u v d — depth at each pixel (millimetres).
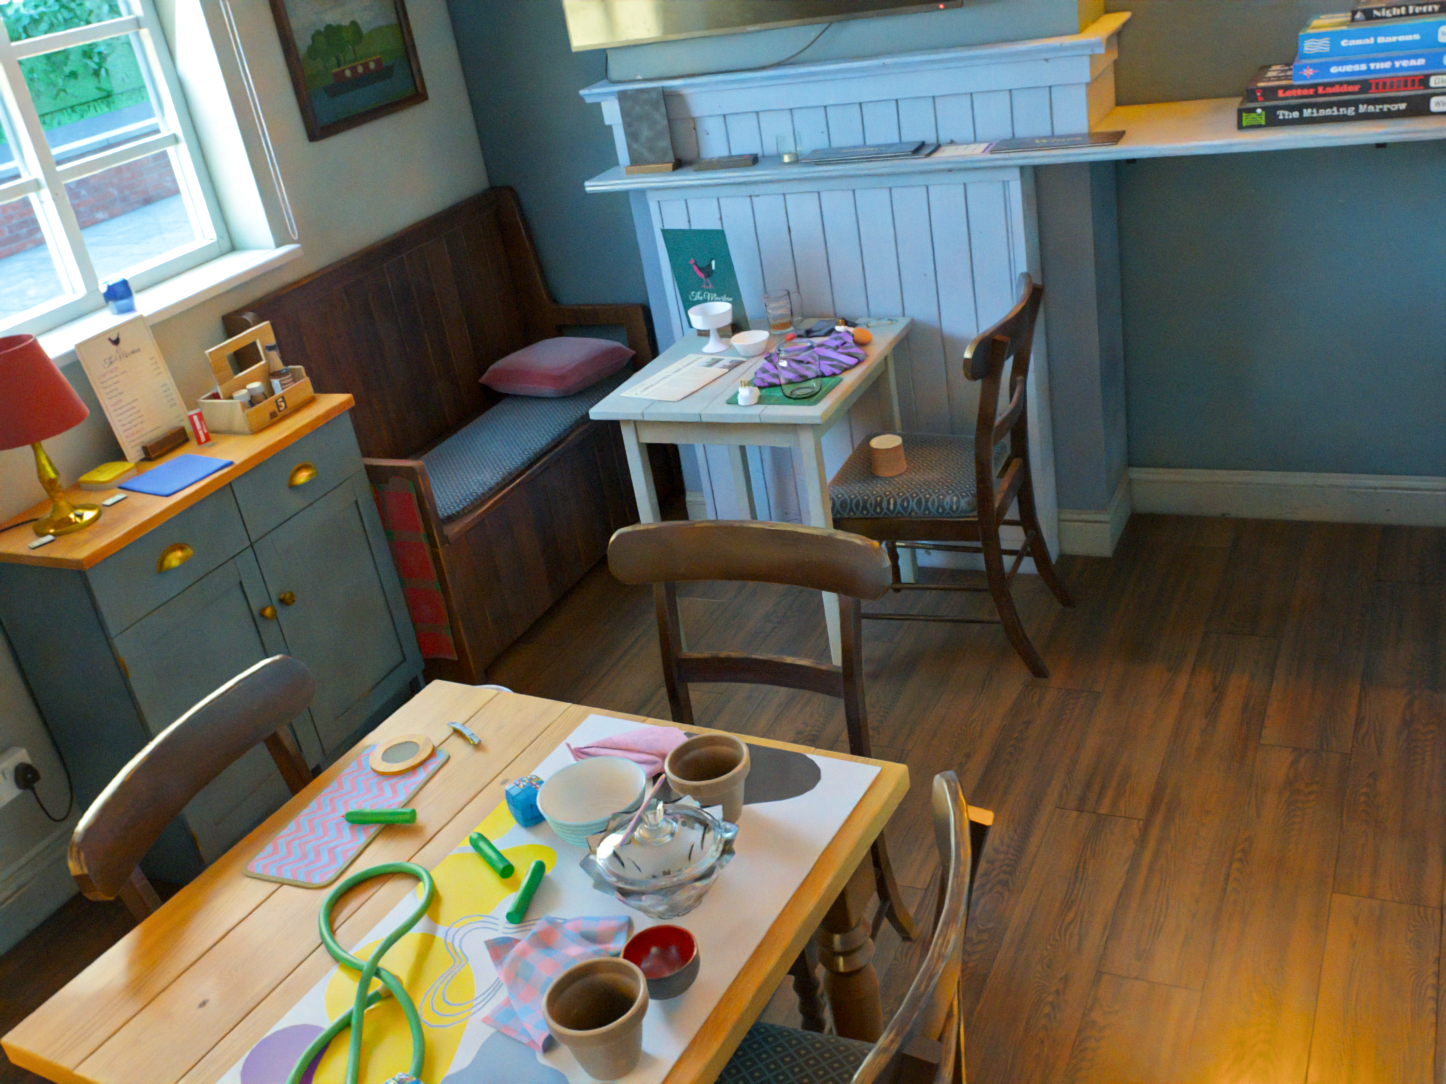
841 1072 1851
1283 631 3485
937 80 3528
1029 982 2597
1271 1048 2376
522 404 4374
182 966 1846
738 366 3597
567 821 1954
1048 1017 2516
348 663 3609
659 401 3462
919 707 3452
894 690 3537
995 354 3123
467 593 3823
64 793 3316
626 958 1655
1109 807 3000
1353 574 3666
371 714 3687
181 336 3544
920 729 3369
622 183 3884
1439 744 3005
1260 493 3979
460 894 1880
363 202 4102
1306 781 2969
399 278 4184
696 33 3700
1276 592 3650
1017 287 3487
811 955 2189
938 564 4060
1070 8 3351
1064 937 2684
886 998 2620
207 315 3614
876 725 3414
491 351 4607
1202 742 3145
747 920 1742
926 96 3560
